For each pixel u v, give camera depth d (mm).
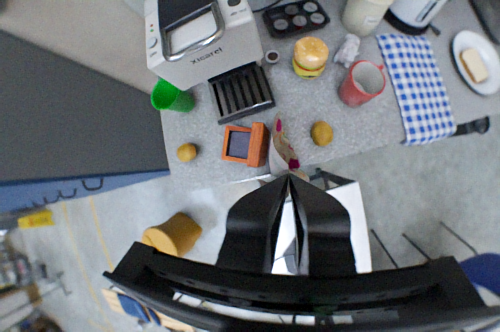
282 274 57
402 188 1088
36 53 298
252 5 415
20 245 3131
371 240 1138
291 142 399
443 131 301
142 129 836
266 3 406
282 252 596
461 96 289
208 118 440
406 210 1075
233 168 427
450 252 943
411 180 1069
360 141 365
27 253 2924
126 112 733
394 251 1087
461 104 290
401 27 310
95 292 1911
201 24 167
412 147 1066
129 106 758
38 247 2544
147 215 1552
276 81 404
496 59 232
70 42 364
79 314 2194
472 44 258
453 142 962
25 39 258
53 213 2144
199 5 155
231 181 428
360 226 538
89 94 522
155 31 181
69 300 2260
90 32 374
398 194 1095
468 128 707
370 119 359
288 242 592
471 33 249
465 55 261
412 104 324
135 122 790
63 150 399
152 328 1639
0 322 968
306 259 61
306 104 391
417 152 1056
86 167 482
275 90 405
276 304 62
